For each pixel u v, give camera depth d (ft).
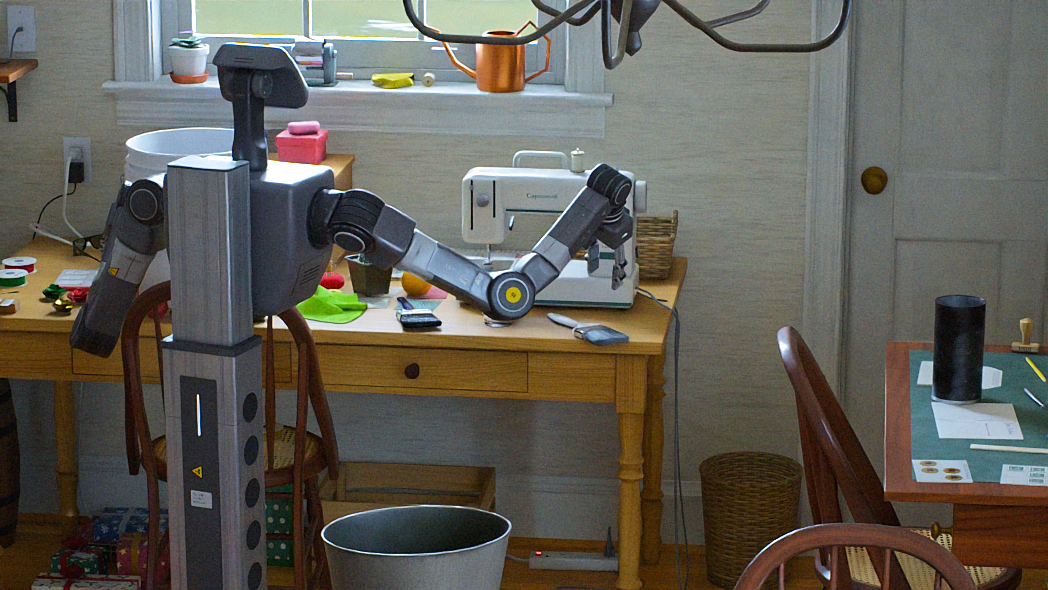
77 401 22.469
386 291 20.261
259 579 17.586
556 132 21.365
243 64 17.194
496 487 22.151
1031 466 16.410
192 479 17.302
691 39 21.075
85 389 22.433
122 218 17.808
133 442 19.642
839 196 21.223
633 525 19.582
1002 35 21.077
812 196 21.220
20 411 22.555
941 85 21.217
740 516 21.011
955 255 21.558
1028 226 21.407
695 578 21.508
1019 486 16.063
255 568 17.520
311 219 17.216
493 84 21.205
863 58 21.225
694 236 21.474
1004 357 18.704
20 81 21.820
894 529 13.799
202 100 21.624
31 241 21.821
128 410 19.443
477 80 21.320
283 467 19.505
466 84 21.562
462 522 12.957
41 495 22.668
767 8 20.941
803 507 21.886
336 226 17.139
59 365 19.803
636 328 19.388
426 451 22.208
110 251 18.485
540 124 21.358
